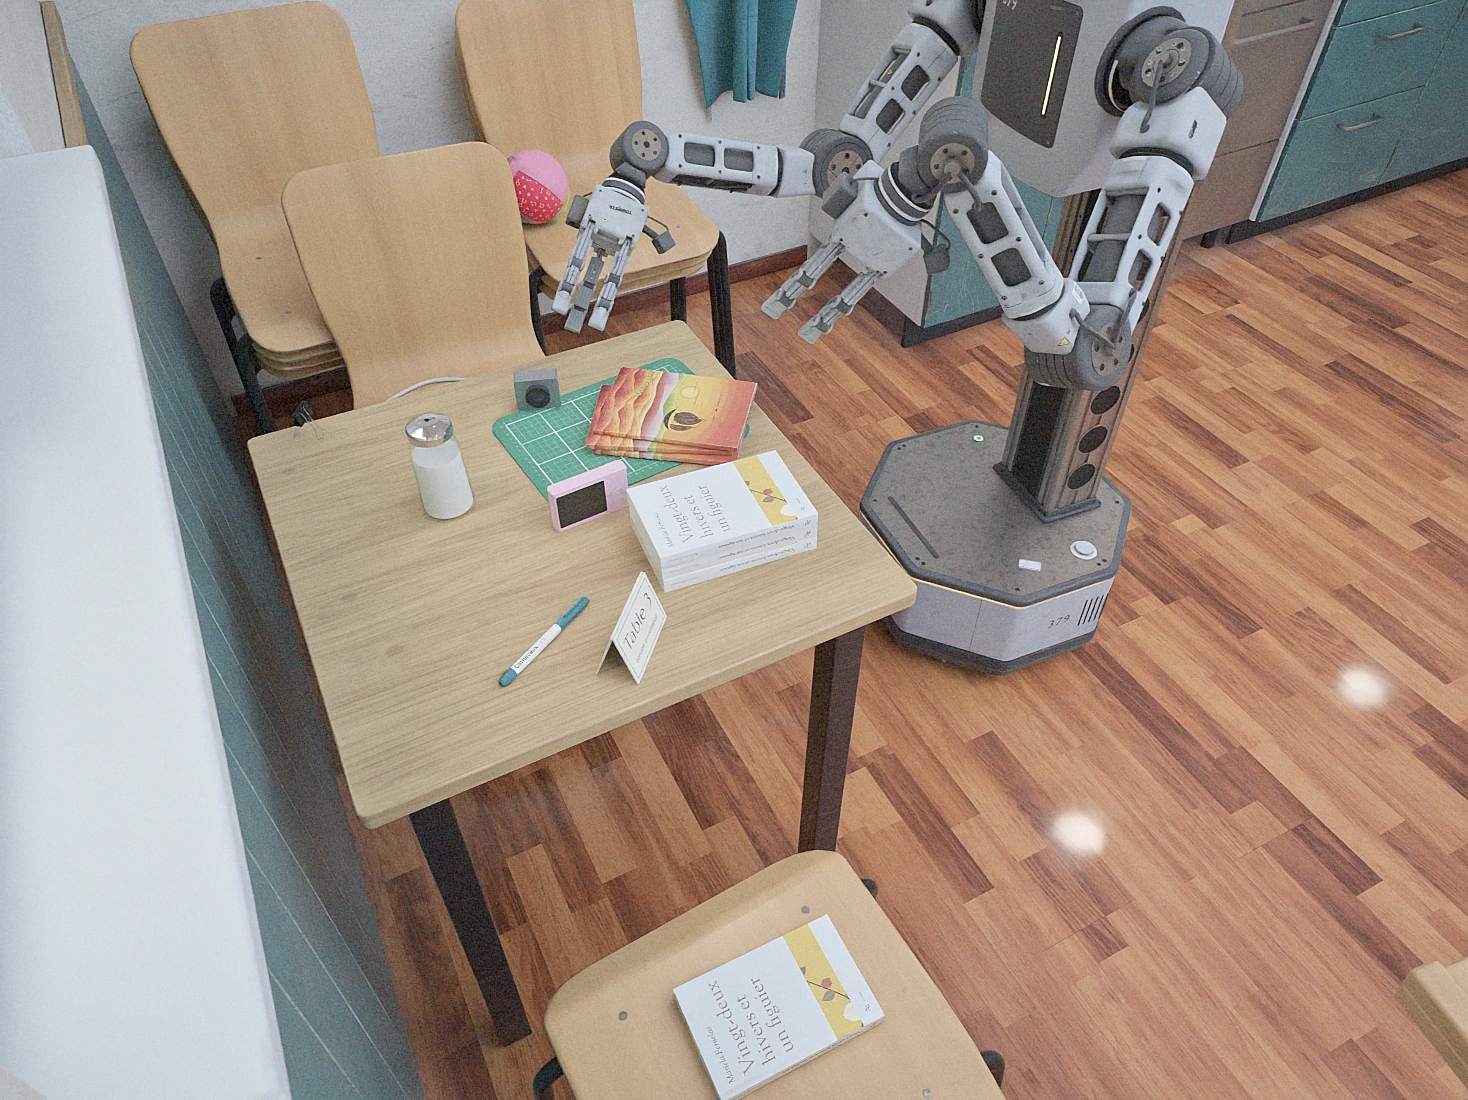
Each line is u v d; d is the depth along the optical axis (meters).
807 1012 1.125
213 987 0.540
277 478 1.342
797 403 2.672
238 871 0.589
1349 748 1.919
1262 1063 1.535
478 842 1.789
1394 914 1.696
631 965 1.187
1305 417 2.616
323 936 1.118
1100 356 1.187
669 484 1.241
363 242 1.855
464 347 2.009
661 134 1.450
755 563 1.222
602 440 1.359
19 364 0.934
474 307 1.985
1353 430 2.578
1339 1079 1.520
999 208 1.056
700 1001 1.133
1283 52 2.728
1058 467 1.893
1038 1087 1.510
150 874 0.585
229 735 0.996
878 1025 1.134
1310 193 3.139
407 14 2.244
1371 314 2.945
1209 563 2.256
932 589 1.893
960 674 2.042
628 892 1.722
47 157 1.229
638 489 1.235
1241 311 2.963
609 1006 1.150
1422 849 1.777
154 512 0.796
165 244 2.312
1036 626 1.902
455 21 2.187
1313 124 2.939
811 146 1.560
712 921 1.221
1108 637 2.109
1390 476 2.455
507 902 1.711
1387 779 1.873
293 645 1.995
